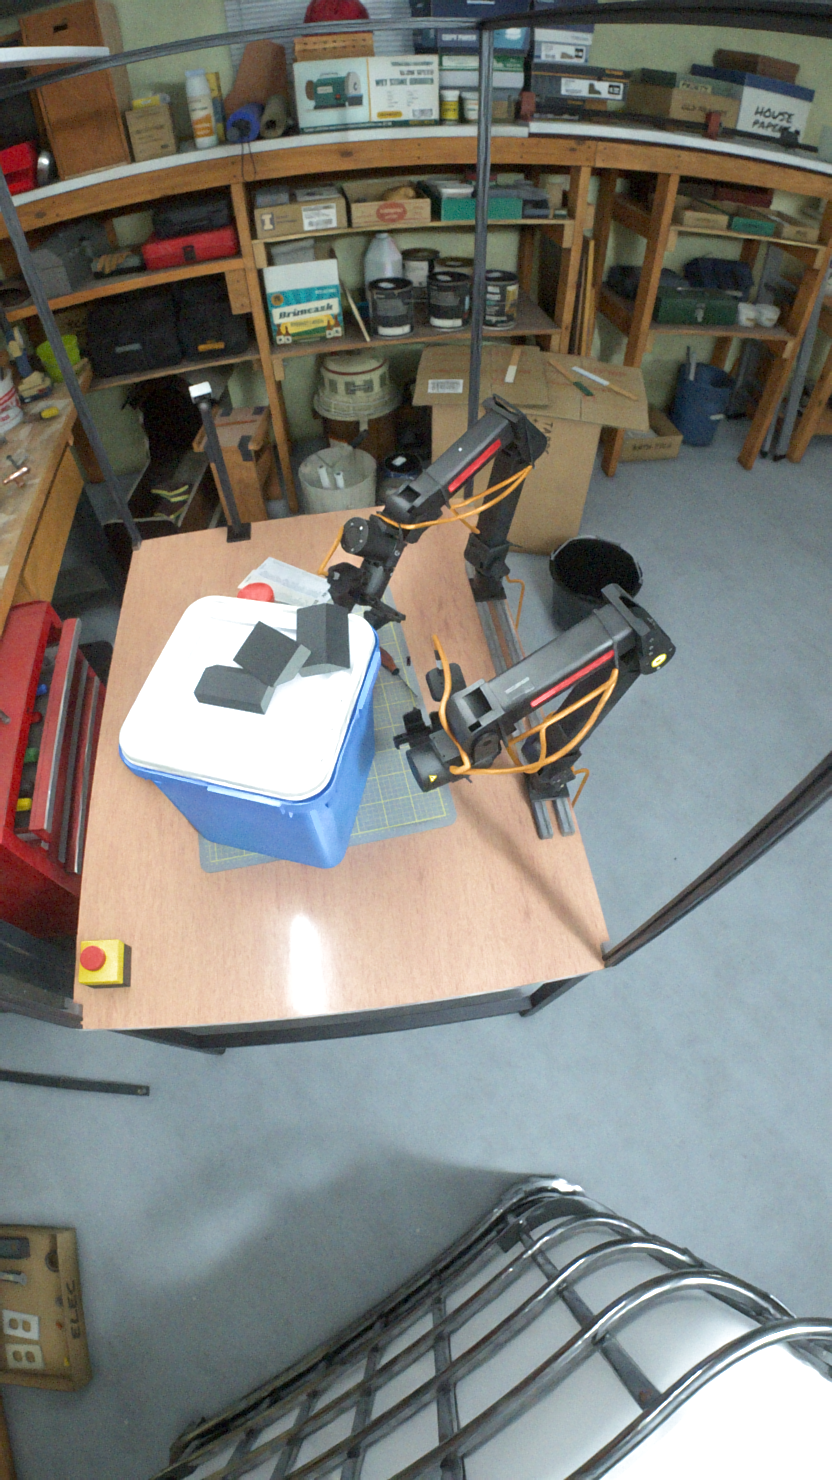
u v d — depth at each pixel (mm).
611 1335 475
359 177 2008
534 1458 362
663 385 3062
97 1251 1200
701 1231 1192
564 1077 1448
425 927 962
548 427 2014
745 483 2805
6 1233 1200
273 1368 1051
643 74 1658
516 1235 996
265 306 2333
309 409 2923
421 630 1305
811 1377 344
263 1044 1334
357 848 1041
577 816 1863
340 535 978
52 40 1071
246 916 979
